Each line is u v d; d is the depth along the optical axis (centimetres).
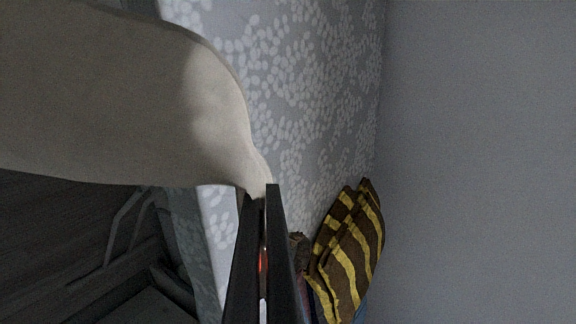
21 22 13.0
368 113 45.0
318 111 33.1
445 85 44.4
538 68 37.8
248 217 7.6
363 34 37.9
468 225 50.4
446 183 49.9
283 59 26.3
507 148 42.7
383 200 58.2
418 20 43.1
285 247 6.3
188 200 23.7
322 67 31.8
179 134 9.3
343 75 36.0
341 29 33.2
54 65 11.8
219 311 28.2
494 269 50.6
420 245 57.3
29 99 11.8
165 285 121.0
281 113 27.8
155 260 126.2
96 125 10.4
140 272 120.1
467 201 49.0
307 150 33.1
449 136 46.9
